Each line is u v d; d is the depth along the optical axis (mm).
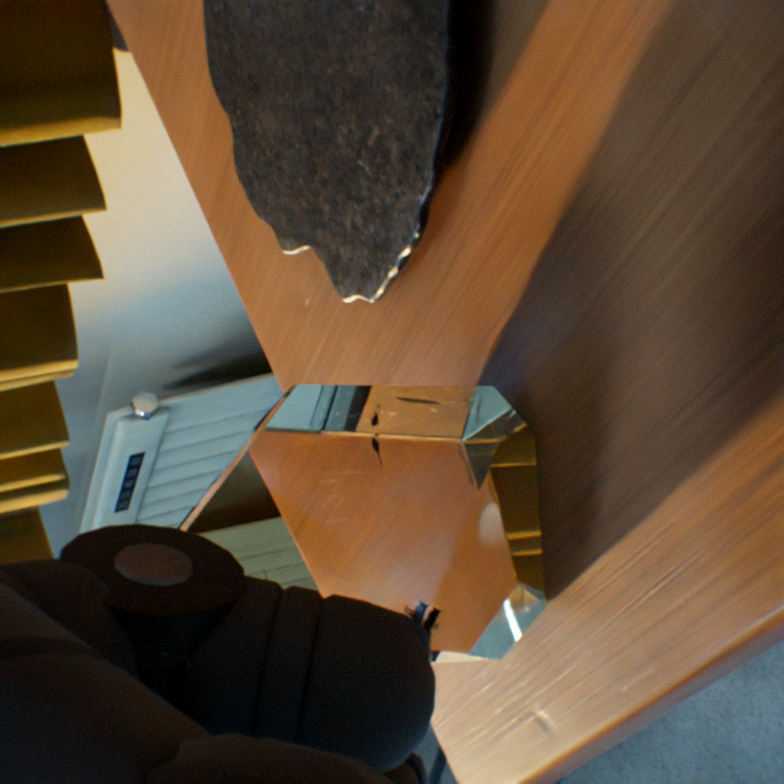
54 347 560
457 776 222
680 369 146
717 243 136
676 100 137
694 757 1372
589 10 146
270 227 243
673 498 152
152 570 126
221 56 230
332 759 60
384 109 182
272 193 223
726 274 136
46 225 508
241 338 1023
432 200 179
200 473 1078
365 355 218
